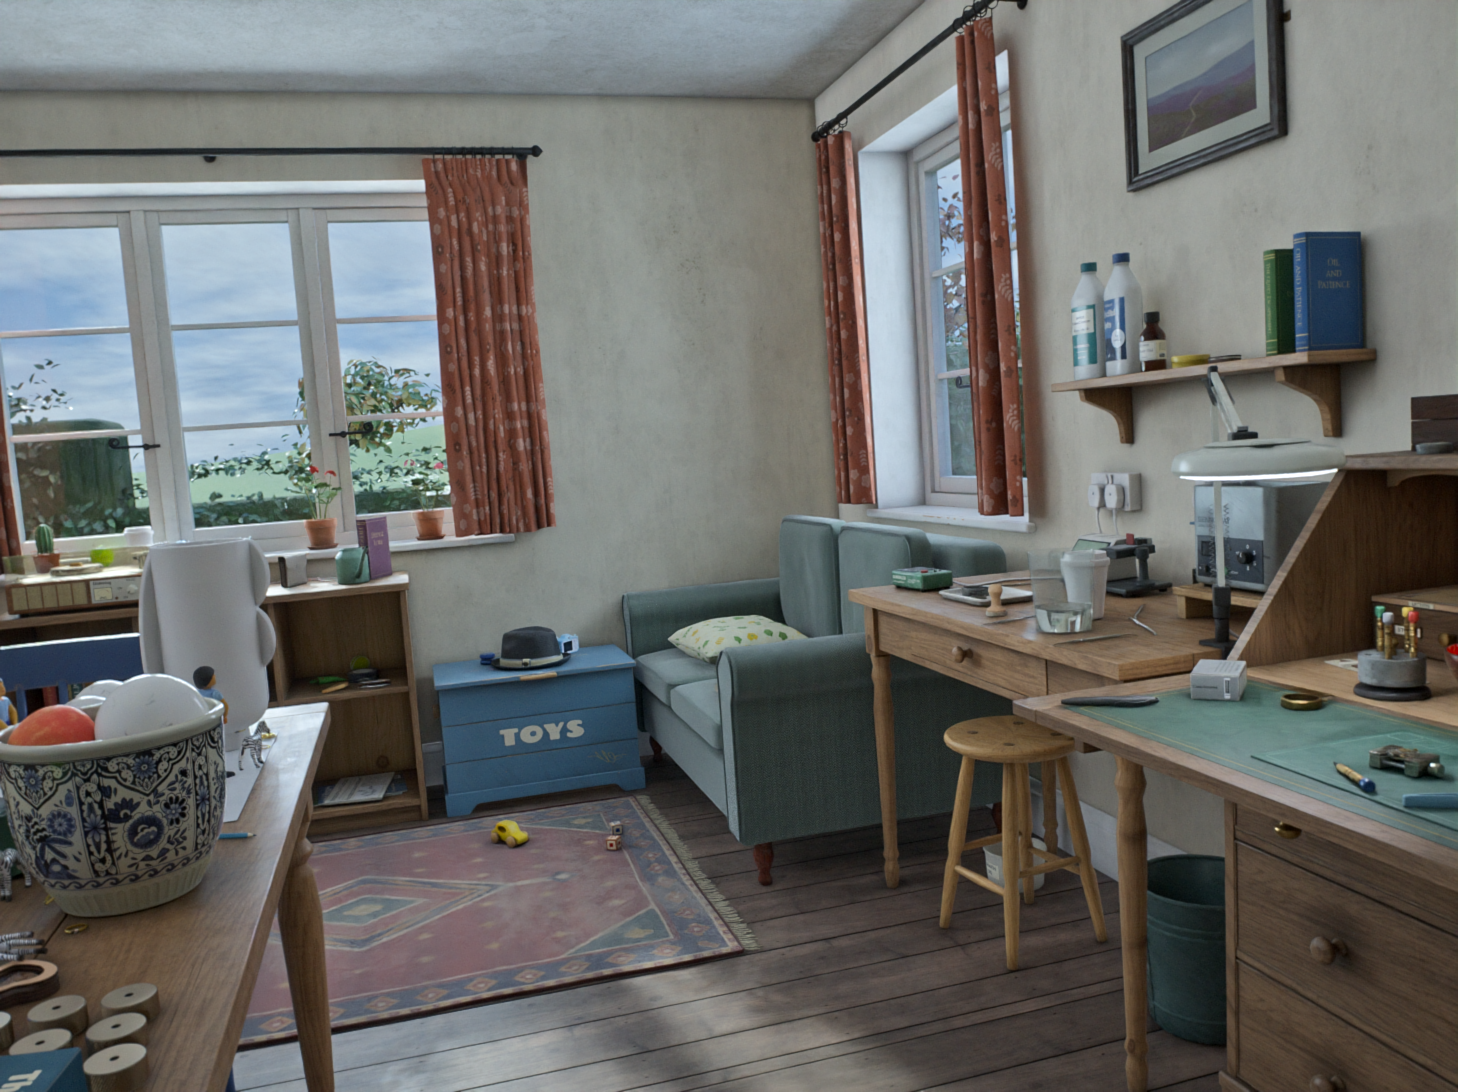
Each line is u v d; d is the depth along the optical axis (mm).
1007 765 2347
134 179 3580
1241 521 1910
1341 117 1909
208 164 3638
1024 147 2867
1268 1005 1605
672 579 4184
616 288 4042
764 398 4229
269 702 3431
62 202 3689
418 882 3034
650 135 4033
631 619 3971
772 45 3583
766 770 2803
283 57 3376
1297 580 1643
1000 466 2985
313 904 1803
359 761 3888
